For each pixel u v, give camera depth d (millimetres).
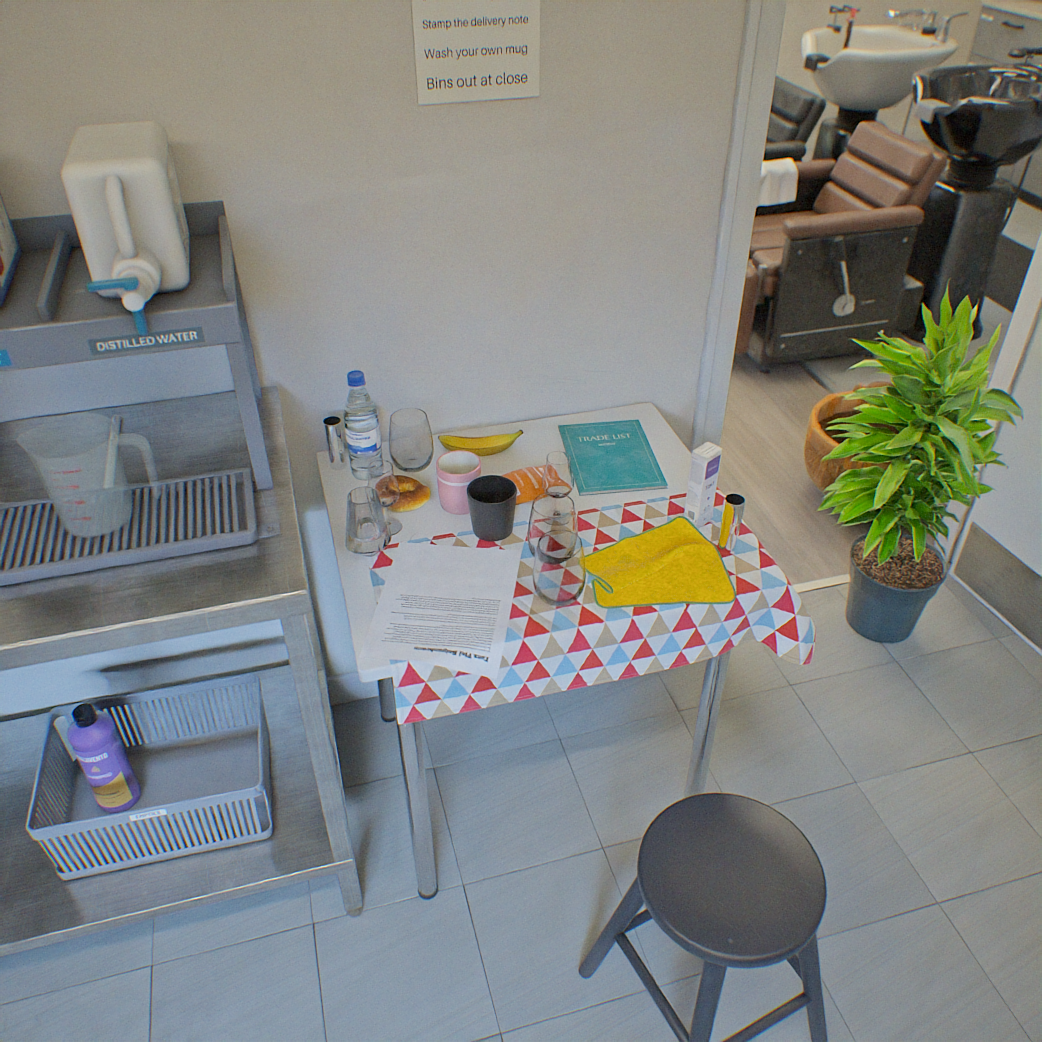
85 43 1369
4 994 1751
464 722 2267
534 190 1688
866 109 4059
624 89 1626
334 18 1439
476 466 1702
